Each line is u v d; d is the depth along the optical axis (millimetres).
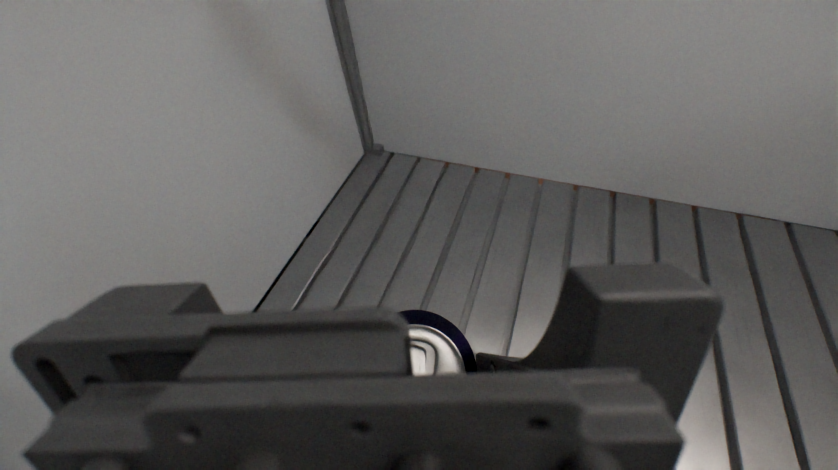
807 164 417
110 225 282
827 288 418
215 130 352
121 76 264
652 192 526
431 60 492
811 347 378
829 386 354
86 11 236
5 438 250
